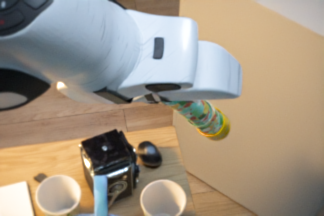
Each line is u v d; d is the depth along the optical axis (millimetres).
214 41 1490
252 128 1638
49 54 441
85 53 462
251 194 1880
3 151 1198
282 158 1644
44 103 2219
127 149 1043
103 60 490
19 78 472
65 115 2188
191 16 1480
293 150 1588
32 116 2181
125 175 1066
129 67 519
